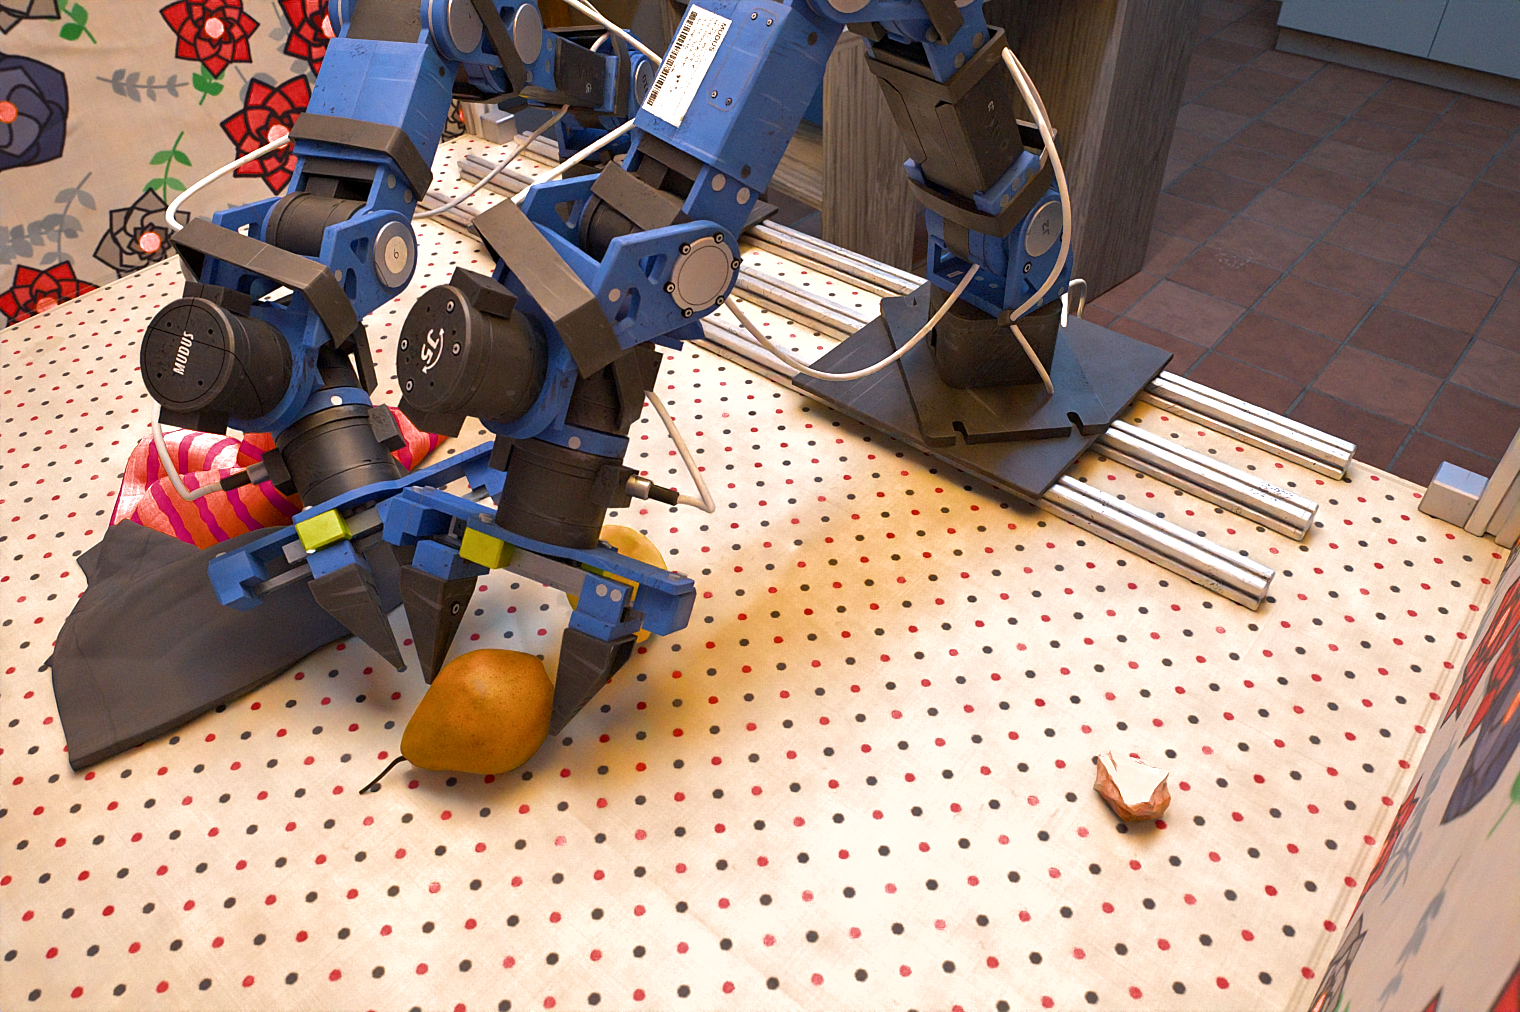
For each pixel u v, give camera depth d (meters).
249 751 0.564
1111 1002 0.454
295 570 0.563
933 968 0.468
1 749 0.567
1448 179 2.715
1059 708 0.572
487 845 0.519
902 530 0.680
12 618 0.641
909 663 0.598
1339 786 0.530
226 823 0.531
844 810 0.529
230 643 0.606
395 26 0.595
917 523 0.684
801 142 1.734
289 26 0.980
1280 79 3.257
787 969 0.469
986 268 0.669
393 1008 0.460
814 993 0.461
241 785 0.548
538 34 0.683
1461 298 2.276
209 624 0.606
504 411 0.478
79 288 0.935
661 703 0.582
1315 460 0.708
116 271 0.954
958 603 0.631
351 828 0.528
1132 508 0.660
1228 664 0.591
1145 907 0.486
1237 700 0.572
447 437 0.762
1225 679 0.583
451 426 0.476
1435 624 0.608
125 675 0.589
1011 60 0.549
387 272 0.577
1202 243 2.484
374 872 0.509
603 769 0.551
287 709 0.584
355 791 0.544
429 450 0.744
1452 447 1.897
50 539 0.695
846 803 0.532
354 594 0.545
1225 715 0.565
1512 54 2.970
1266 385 2.052
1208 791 0.530
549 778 0.547
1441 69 3.163
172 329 0.504
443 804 0.537
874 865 0.506
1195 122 3.014
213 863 0.514
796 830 0.521
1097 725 0.563
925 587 0.642
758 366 0.809
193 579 0.610
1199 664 0.592
